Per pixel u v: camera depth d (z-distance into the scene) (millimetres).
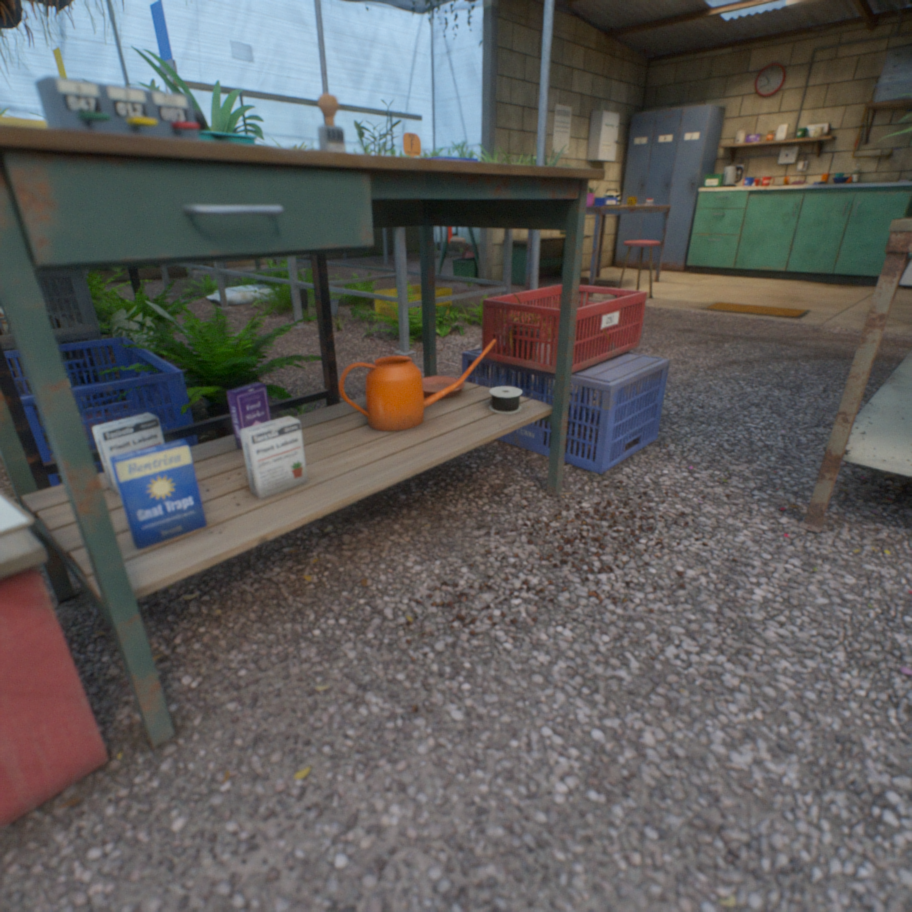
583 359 1741
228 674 1023
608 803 808
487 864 735
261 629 1132
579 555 1363
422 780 839
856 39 5422
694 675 1017
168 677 1022
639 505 1592
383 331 3746
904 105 5273
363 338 3570
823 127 5632
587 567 1316
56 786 818
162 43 2016
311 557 1363
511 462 1856
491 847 754
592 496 1635
